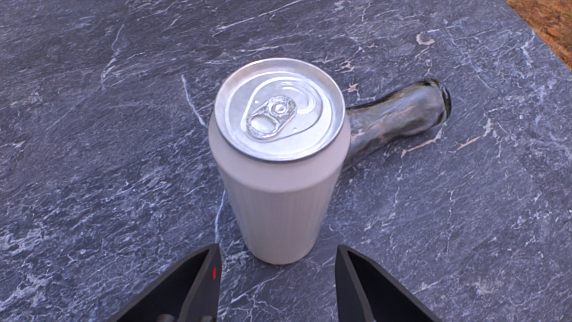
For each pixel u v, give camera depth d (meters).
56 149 0.315
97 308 0.246
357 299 0.091
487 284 0.258
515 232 0.280
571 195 0.298
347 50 0.389
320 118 0.136
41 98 0.347
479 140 0.327
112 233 0.275
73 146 0.317
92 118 0.334
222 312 0.246
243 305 0.249
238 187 0.141
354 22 0.415
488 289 0.256
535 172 0.310
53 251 0.266
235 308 0.247
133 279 0.257
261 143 0.130
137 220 0.281
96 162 0.309
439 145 0.324
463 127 0.335
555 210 0.291
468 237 0.277
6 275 0.256
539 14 1.664
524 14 1.659
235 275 0.260
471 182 0.304
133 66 0.372
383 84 0.363
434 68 0.377
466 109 0.347
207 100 0.348
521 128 0.336
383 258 0.268
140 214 0.284
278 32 0.403
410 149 0.321
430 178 0.305
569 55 1.515
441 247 0.273
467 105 0.350
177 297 0.112
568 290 0.256
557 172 0.310
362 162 0.313
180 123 0.333
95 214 0.283
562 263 0.267
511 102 0.353
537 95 0.359
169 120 0.334
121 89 0.354
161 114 0.338
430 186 0.301
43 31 0.400
